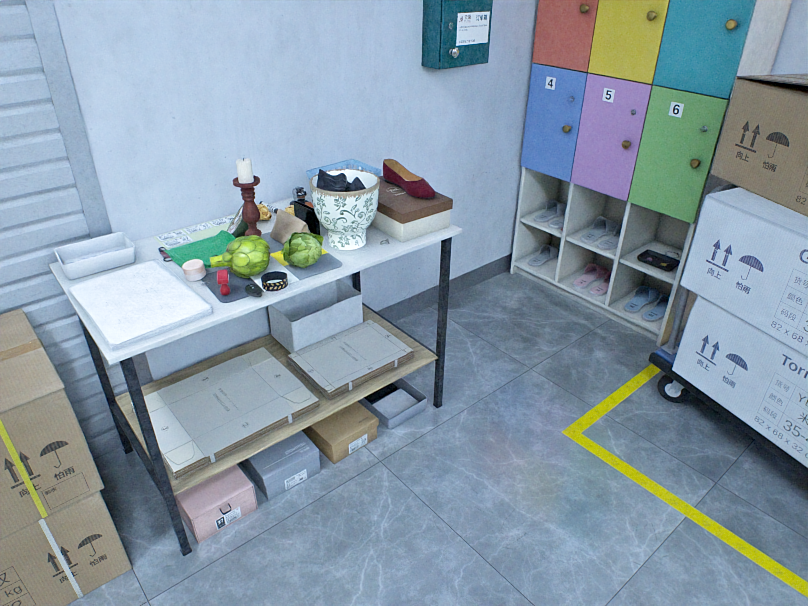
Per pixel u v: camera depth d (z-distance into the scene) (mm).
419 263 2645
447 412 2173
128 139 1614
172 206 1779
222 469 1614
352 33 1938
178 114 1676
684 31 2001
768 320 1671
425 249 2633
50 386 1251
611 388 2299
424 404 2158
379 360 1995
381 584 1575
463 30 2105
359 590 1559
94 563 1502
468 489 1861
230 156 1837
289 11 1765
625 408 2198
